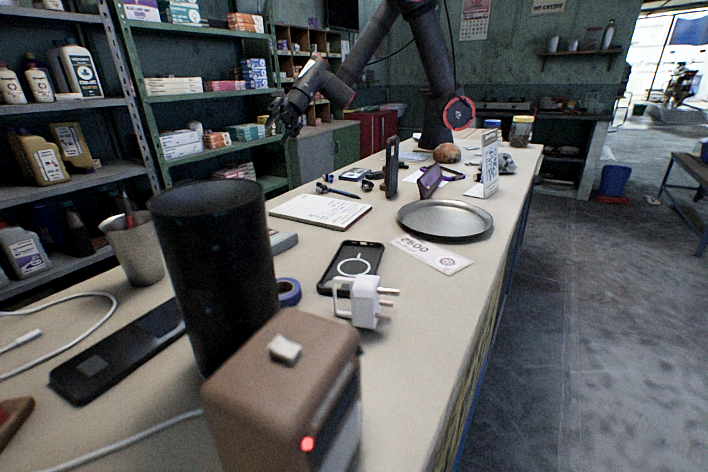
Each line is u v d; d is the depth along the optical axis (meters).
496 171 0.877
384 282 0.511
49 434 0.303
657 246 2.372
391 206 0.799
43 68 1.426
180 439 0.297
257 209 0.300
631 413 1.236
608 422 1.206
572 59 3.283
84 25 1.549
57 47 1.410
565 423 1.210
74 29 1.542
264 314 0.334
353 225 0.705
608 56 3.138
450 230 0.668
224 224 0.275
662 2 7.385
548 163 3.727
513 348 1.536
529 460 1.095
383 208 0.789
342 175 1.005
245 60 2.083
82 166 1.493
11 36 1.383
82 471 0.274
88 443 0.295
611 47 3.104
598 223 2.743
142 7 1.537
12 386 0.352
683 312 1.734
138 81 1.504
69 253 1.521
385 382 0.346
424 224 0.697
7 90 1.200
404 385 0.342
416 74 4.116
